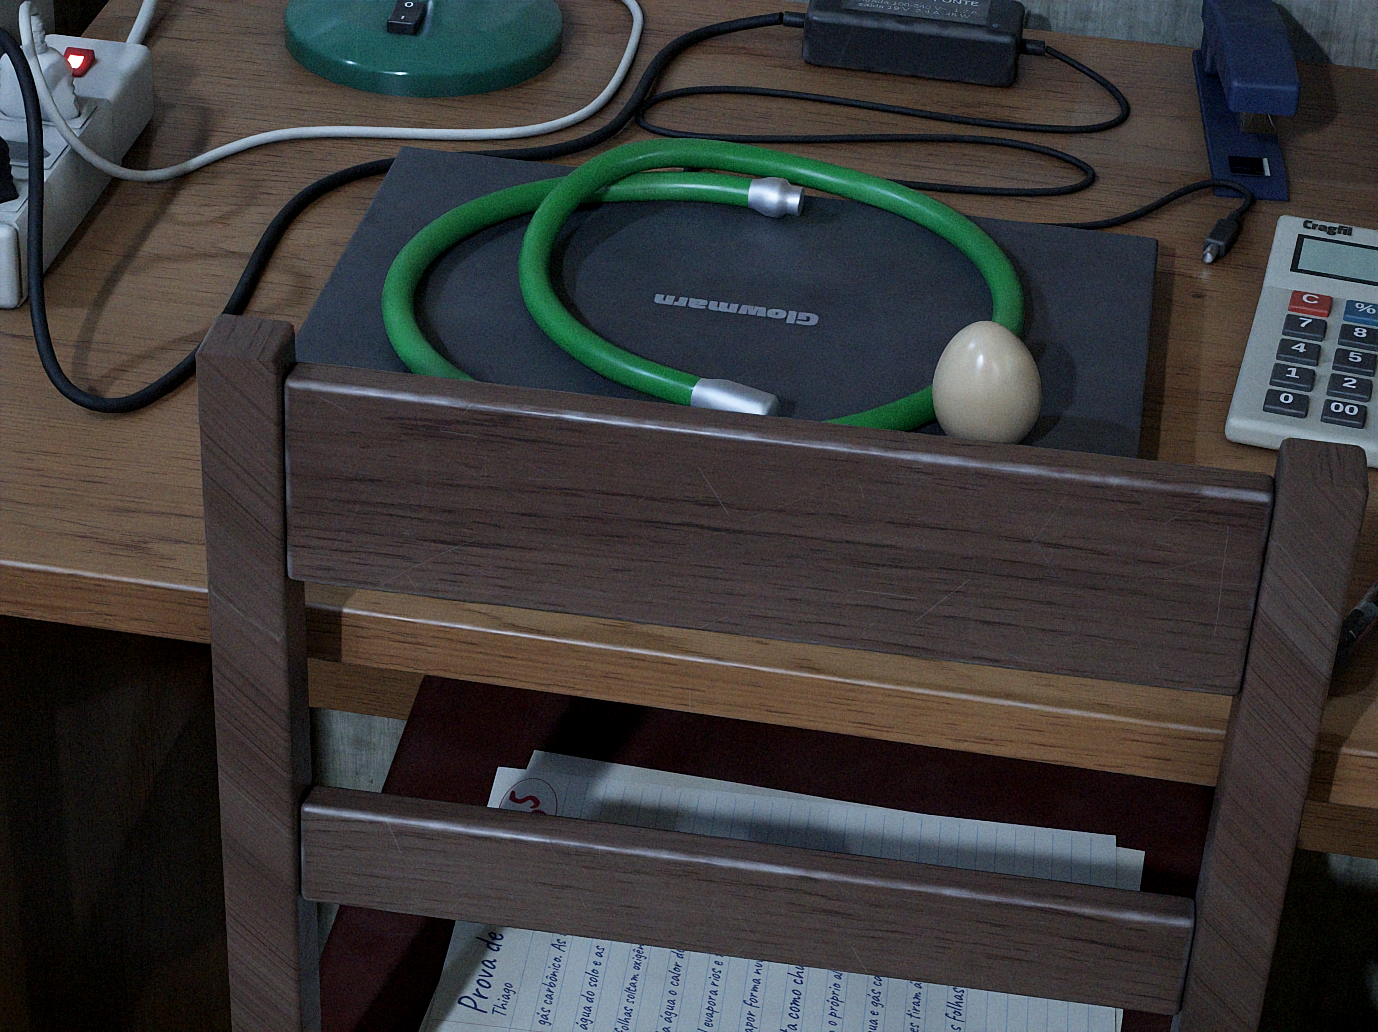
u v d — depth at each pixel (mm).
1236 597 1045
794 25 1572
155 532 1191
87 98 1408
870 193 1386
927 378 1272
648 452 1048
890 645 1075
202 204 1411
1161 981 1149
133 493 1212
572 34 1580
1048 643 1065
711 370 1268
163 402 1269
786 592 1069
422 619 1153
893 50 1549
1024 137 1509
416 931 1445
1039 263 1358
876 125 1511
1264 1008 1947
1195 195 1467
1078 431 1243
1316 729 1069
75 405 1264
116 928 1706
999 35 1538
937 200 1376
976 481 1036
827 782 1552
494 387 1056
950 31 1540
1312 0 1603
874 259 1353
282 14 1583
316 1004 1245
